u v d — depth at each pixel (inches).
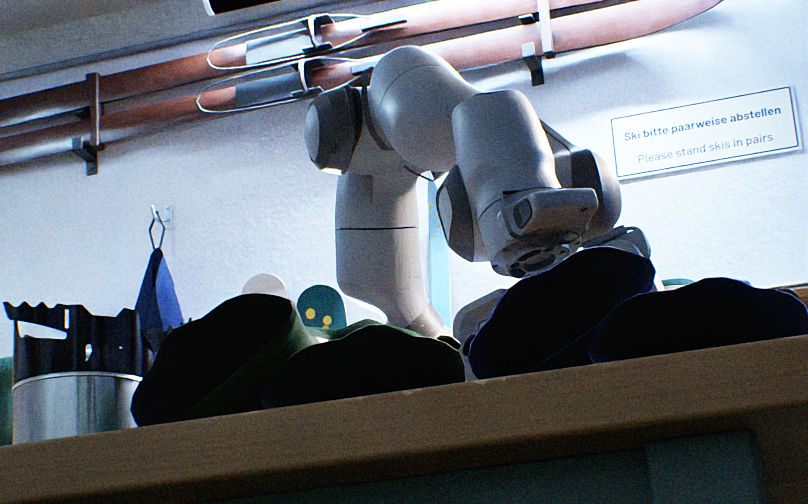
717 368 31.91
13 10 145.96
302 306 134.01
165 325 134.76
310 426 34.36
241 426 34.88
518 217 54.59
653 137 130.33
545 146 57.30
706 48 131.13
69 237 145.74
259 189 140.81
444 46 136.21
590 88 133.43
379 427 33.85
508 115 57.18
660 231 128.02
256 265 138.80
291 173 140.24
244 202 140.93
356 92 72.73
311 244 137.66
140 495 36.01
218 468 34.78
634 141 130.76
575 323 40.58
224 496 36.88
